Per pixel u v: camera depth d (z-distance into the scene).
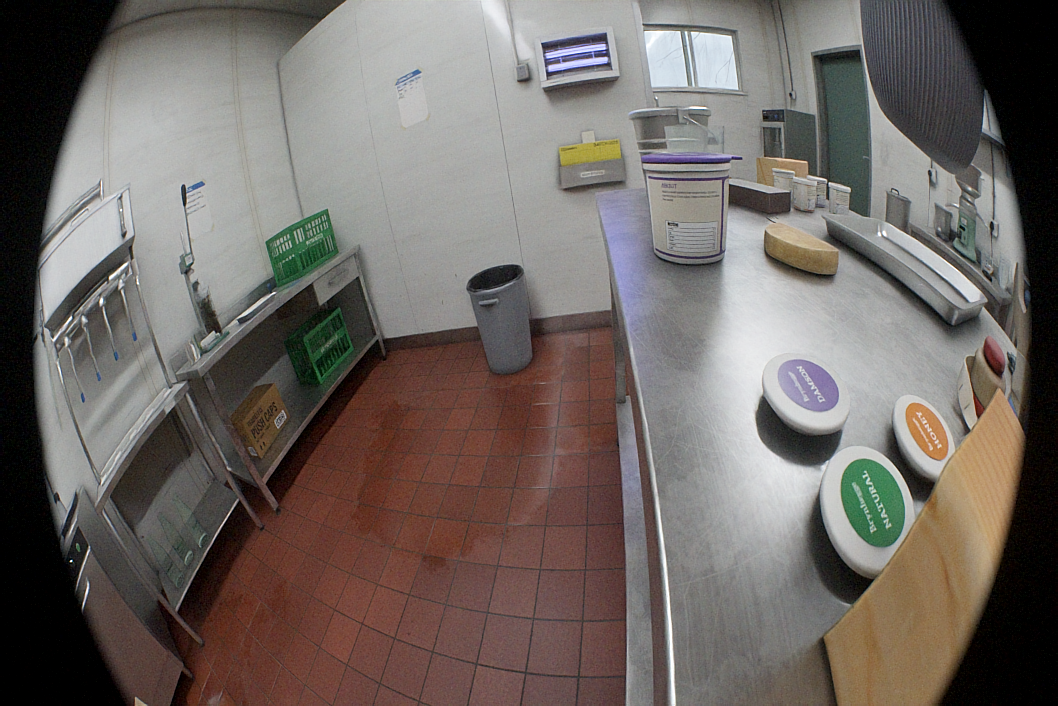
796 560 0.093
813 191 0.503
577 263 2.008
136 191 0.572
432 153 1.835
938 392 0.094
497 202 1.921
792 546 0.099
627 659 0.539
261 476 1.196
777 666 0.064
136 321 0.689
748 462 0.144
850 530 0.077
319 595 0.909
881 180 1.502
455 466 1.417
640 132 0.671
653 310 0.298
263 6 1.159
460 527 1.151
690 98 3.299
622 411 1.191
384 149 1.851
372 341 2.268
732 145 3.420
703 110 0.570
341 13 1.410
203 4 0.564
